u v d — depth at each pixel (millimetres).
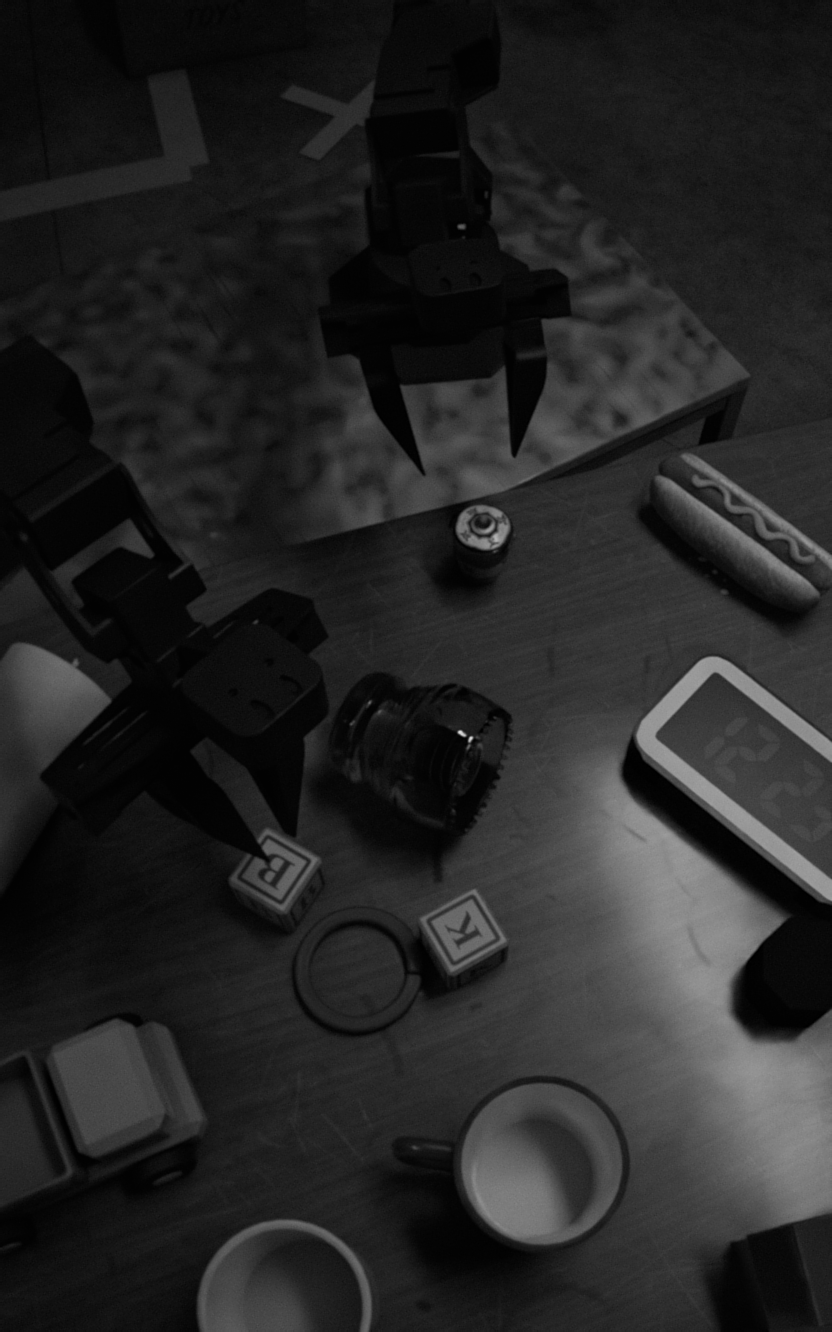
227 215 1158
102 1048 553
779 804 754
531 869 731
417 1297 602
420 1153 568
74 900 656
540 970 703
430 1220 622
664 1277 636
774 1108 695
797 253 2162
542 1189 639
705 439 1285
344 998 669
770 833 743
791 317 2077
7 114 1931
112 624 475
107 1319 557
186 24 1995
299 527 1007
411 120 631
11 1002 620
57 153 1909
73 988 633
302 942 669
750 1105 692
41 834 668
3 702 624
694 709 772
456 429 1091
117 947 650
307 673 474
